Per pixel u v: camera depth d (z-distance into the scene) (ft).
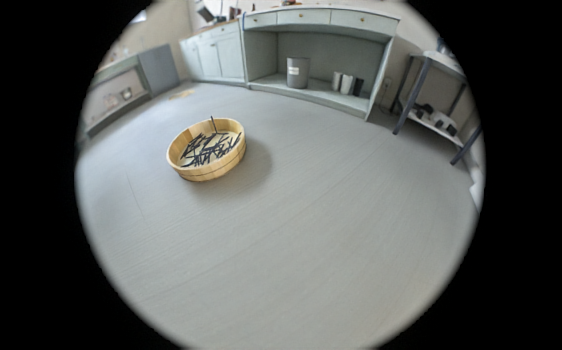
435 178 2.231
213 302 1.089
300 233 1.695
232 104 4.423
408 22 2.279
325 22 2.472
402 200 1.941
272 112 3.926
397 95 3.976
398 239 1.514
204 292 1.152
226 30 3.991
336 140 3.033
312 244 1.593
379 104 4.592
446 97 2.894
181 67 7.943
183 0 4.915
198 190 2.118
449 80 2.499
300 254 1.513
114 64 3.379
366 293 1.122
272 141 2.979
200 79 6.808
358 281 1.236
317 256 1.488
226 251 1.516
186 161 2.500
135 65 4.860
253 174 2.362
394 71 3.692
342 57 4.458
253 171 2.408
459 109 2.716
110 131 3.986
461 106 2.604
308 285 1.263
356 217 1.811
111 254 1.152
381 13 1.658
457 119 2.945
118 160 2.628
